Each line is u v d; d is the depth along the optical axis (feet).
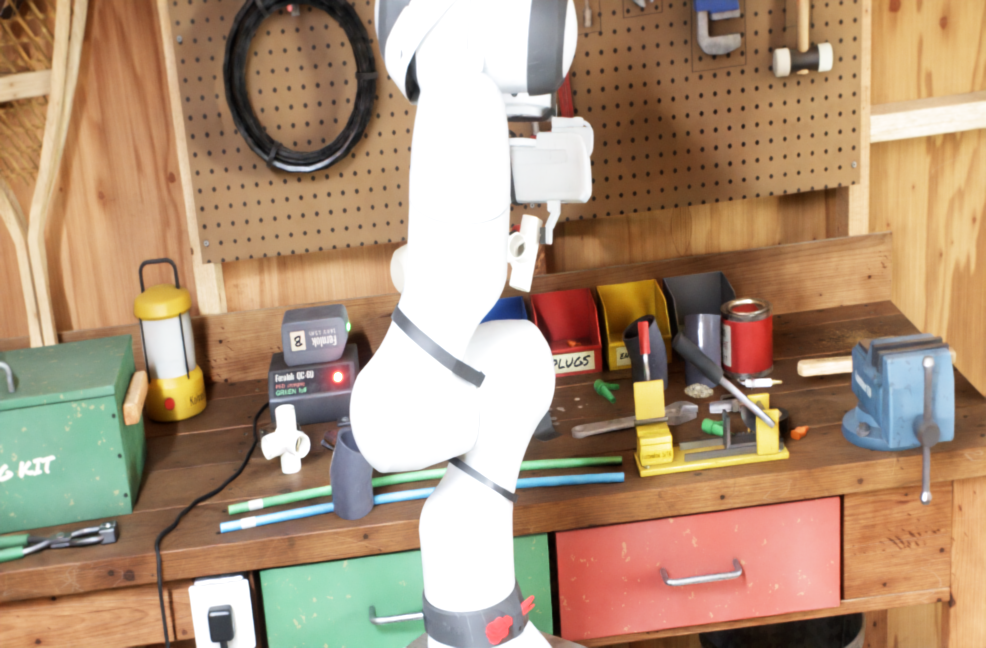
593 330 8.457
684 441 7.083
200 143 8.292
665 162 8.504
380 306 8.612
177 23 8.102
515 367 5.337
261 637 6.997
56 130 8.135
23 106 8.478
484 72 4.974
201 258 8.500
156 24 8.399
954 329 9.251
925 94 8.818
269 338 8.621
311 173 8.381
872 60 8.738
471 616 5.454
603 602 6.991
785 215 8.966
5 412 6.899
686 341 6.699
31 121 8.505
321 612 6.905
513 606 5.509
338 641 6.953
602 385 7.869
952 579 7.153
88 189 8.634
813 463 6.878
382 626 6.947
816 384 7.738
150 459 7.720
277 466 7.470
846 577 7.111
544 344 5.446
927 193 8.990
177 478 7.457
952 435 6.612
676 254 8.987
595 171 8.491
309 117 8.292
